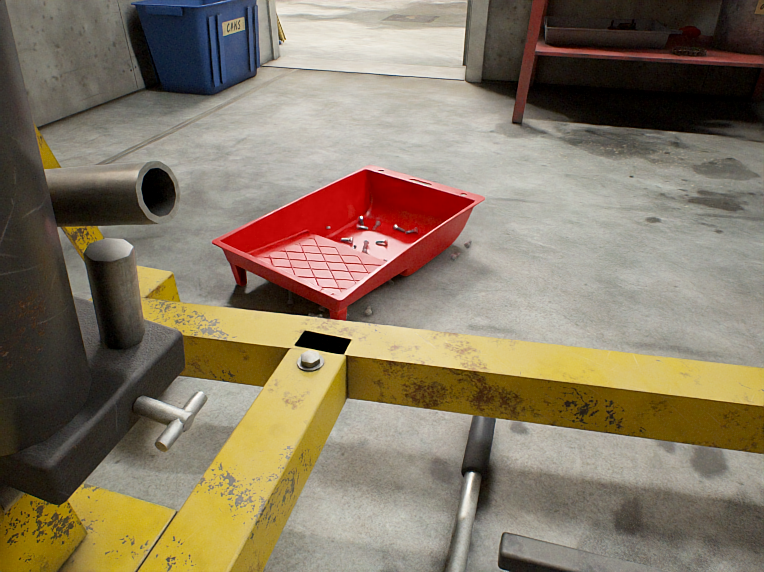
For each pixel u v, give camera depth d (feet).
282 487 1.437
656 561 1.787
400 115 5.989
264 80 7.334
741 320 2.881
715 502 1.970
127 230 3.719
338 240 3.593
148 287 2.149
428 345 1.854
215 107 6.230
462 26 11.306
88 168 0.776
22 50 5.209
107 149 5.064
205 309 2.026
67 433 0.790
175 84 6.700
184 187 4.332
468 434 2.232
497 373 1.739
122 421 0.885
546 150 5.062
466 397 1.817
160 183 0.803
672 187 4.349
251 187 4.335
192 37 6.266
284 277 2.769
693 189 4.316
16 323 0.661
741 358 2.628
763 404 1.628
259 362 1.904
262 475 1.415
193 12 6.085
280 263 3.068
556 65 6.918
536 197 4.184
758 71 6.299
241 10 6.839
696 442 1.743
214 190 4.284
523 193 4.246
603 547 1.827
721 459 2.129
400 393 1.862
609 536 1.860
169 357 0.973
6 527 1.068
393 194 3.789
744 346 2.703
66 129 5.559
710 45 5.688
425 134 5.444
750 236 3.663
